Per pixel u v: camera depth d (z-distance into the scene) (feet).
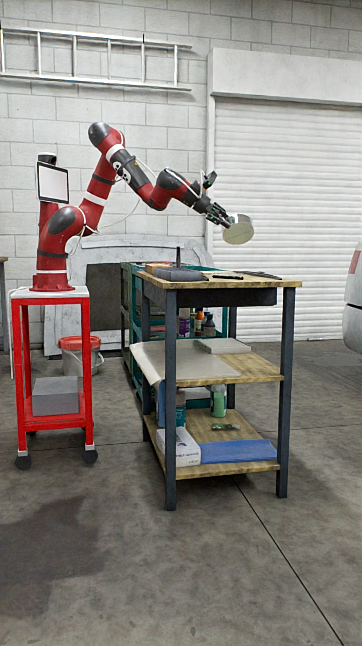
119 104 14.481
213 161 15.067
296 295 16.461
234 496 6.280
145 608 4.333
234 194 15.529
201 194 6.322
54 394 7.133
